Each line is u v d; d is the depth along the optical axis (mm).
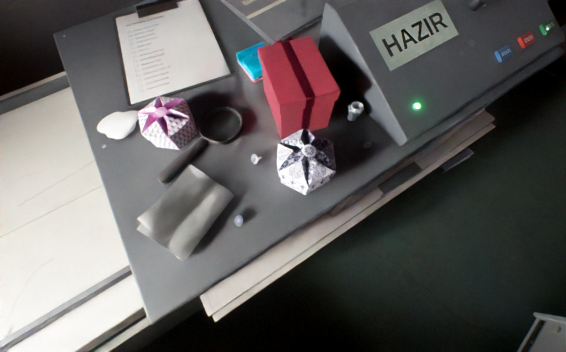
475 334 1145
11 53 597
